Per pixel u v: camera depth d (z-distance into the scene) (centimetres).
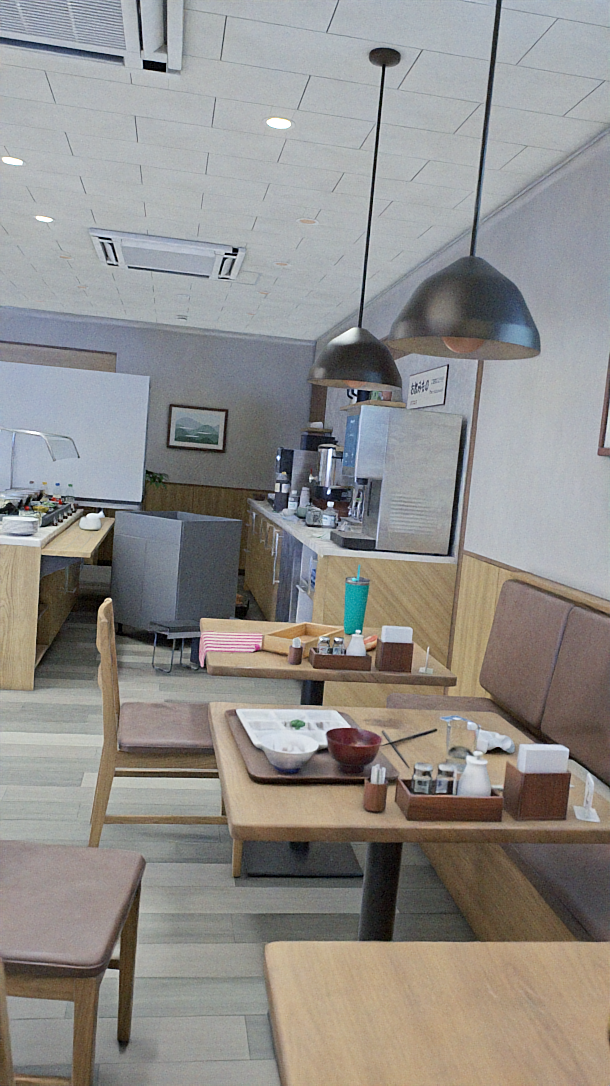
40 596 499.4
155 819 265.3
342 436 746.1
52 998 150.6
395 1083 85.9
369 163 365.9
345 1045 90.8
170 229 506.8
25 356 884.1
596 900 187.1
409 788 157.8
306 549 516.3
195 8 250.0
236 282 647.1
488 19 241.7
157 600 567.2
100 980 155.2
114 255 589.3
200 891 261.1
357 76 284.6
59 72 302.2
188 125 341.0
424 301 166.2
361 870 280.0
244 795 154.8
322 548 424.2
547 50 256.2
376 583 429.9
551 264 349.3
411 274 561.8
